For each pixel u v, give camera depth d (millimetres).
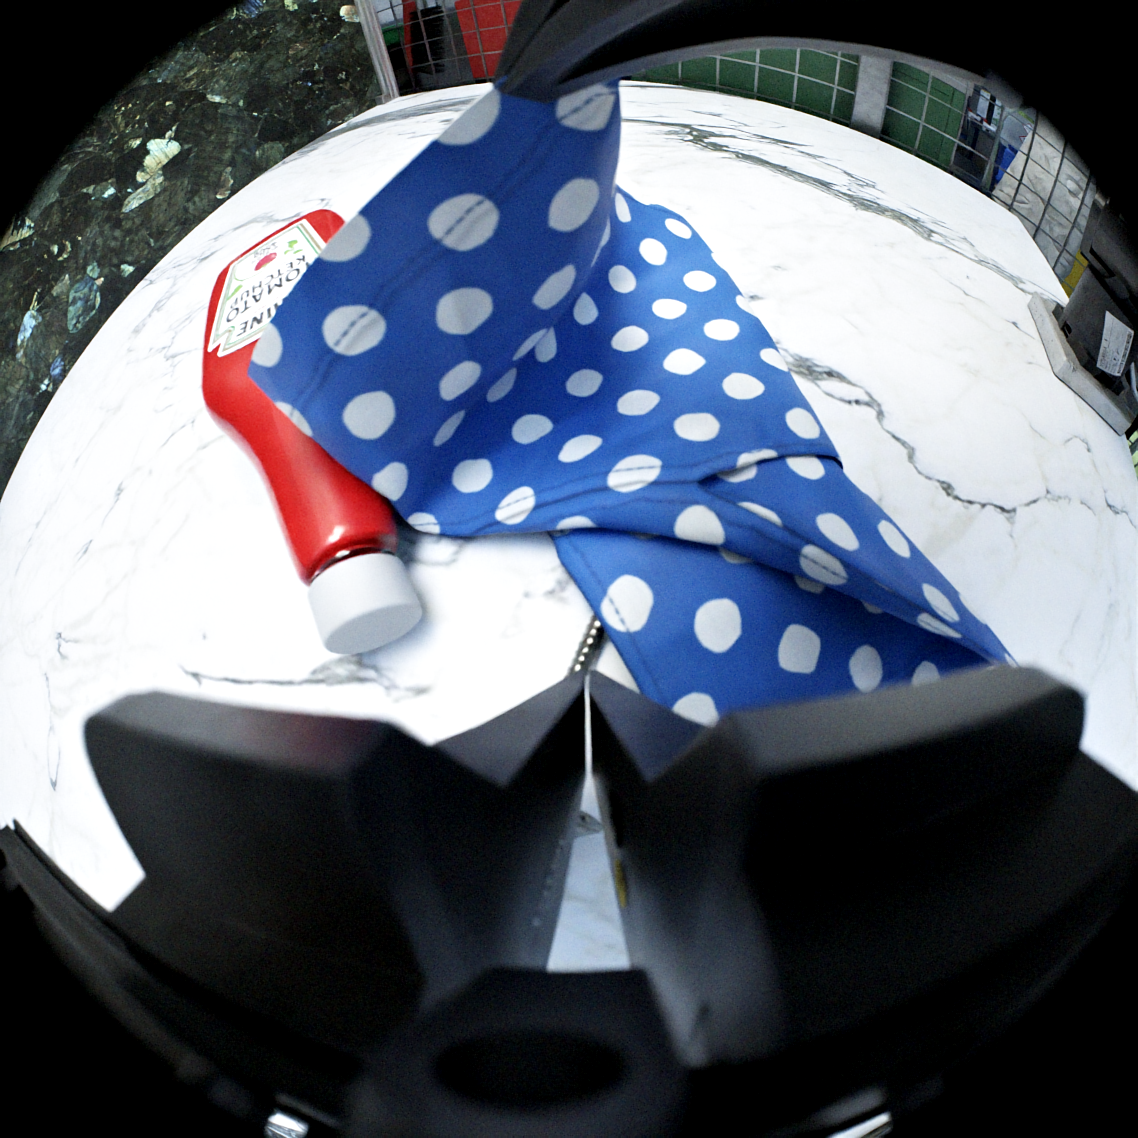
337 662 134
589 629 125
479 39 374
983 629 92
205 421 185
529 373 152
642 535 124
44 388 248
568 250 88
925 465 141
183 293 259
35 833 104
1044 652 110
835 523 108
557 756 63
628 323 159
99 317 285
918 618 92
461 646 133
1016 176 231
